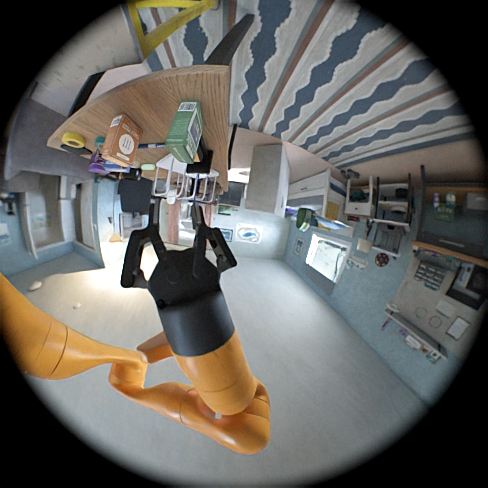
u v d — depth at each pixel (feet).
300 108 1.417
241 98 1.490
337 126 1.430
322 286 6.315
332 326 3.609
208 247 11.497
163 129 0.494
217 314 0.256
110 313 2.213
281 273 9.833
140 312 3.148
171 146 0.361
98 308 1.983
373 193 2.704
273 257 13.209
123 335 1.809
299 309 5.242
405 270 1.417
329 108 1.067
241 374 0.187
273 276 9.142
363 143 1.394
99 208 3.638
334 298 5.091
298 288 7.477
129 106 0.196
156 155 0.889
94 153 0.419
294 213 8.859
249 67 0.672
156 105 0.268
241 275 8.705
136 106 0.219
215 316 0.248
